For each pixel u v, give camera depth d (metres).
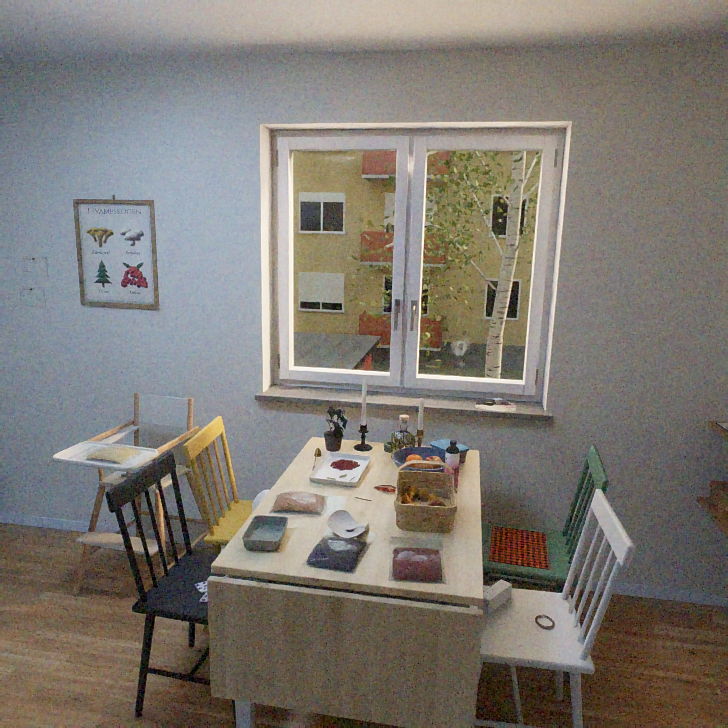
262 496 2.689
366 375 3.198
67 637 2.622
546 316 2.996
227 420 3.223
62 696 2.294
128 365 3.261
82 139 3.046
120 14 2.318
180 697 2.302
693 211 2.622
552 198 2.880
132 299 3.172
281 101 2.835
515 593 2.220
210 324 3.128
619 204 2.669
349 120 2.798
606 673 2.477
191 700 2.288
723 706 2.316
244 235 2.999
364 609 1.733
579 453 2.926
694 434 2.813
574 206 2.703
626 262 2.712
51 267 3.222
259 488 3.273
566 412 2.897
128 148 3.013
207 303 3.107
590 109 2.612
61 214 3.150
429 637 1.714
